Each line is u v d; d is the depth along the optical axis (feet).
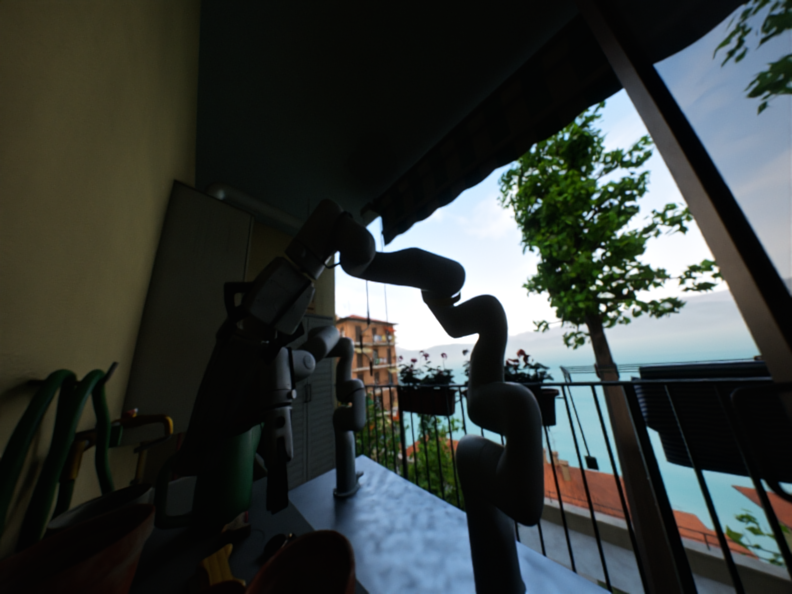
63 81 0.843
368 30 3.133
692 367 2.368
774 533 1.609
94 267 1.317
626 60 0.785
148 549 1.176
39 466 1.045
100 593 0.680
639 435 2.213
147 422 1.897
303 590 0.716
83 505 1.109
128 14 1.200
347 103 4.058
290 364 1.603
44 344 0.974
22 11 0.639
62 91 0.847
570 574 1.318
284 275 1.034
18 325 0.816
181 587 0.941
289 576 0.711
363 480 2.813
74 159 0.985
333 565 0.740
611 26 0.819
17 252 0.765
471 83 3.928
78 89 0.932
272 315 1.036
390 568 1.534
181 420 2.624
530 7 3.032
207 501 1.289
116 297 1.718
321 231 1.113
